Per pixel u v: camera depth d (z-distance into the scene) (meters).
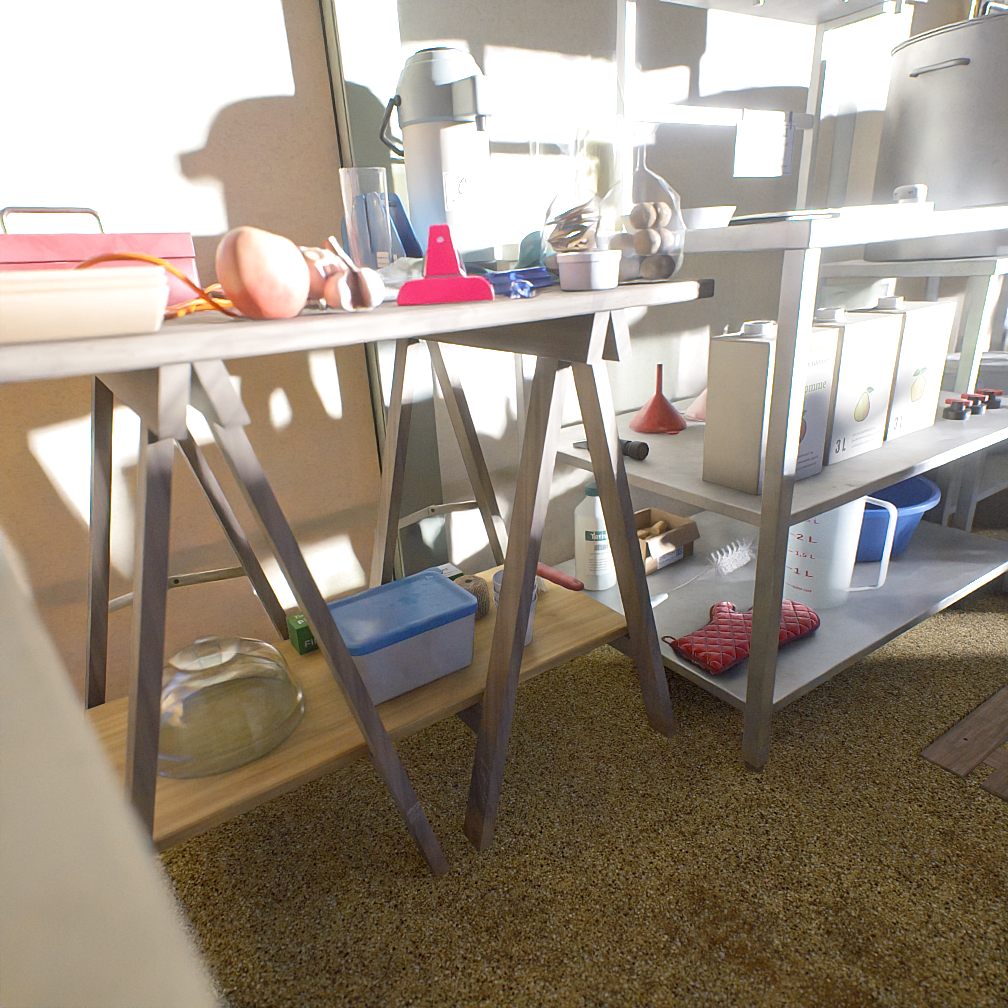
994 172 1.552
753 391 1.004
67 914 0.187
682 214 1.015
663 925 0.878
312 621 0.745
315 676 1.050
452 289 0.719
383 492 1.238
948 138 1.569
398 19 1.199
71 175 1.009
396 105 1.071
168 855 1.027
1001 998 0.788
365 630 0.961
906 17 1.979
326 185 1.200
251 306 0.614
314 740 0.911
